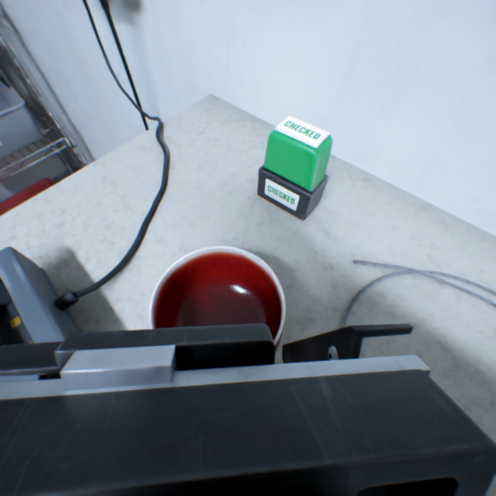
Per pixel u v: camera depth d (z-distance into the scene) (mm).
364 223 254
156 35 369
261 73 298
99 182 281
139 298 213
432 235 247
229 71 326
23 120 824
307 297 214
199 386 57
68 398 54
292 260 232
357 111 255
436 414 52
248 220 255
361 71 231
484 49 175
